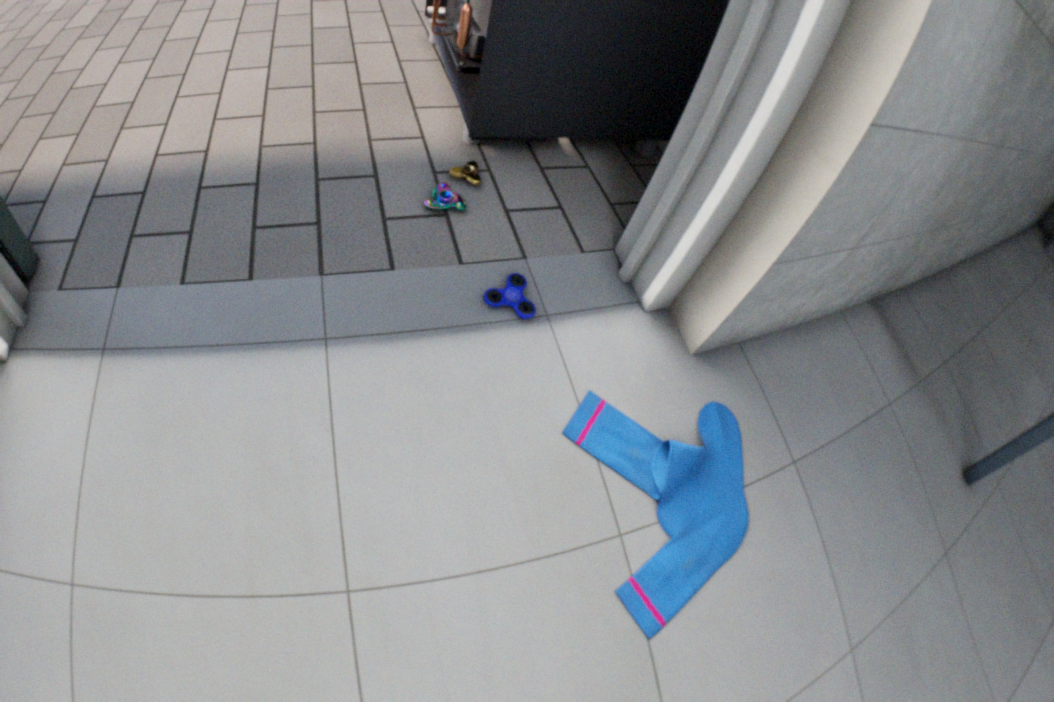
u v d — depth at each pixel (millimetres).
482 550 437
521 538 445
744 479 469
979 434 420
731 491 458
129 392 537
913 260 586
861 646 269
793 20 344
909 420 480
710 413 533
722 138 473
